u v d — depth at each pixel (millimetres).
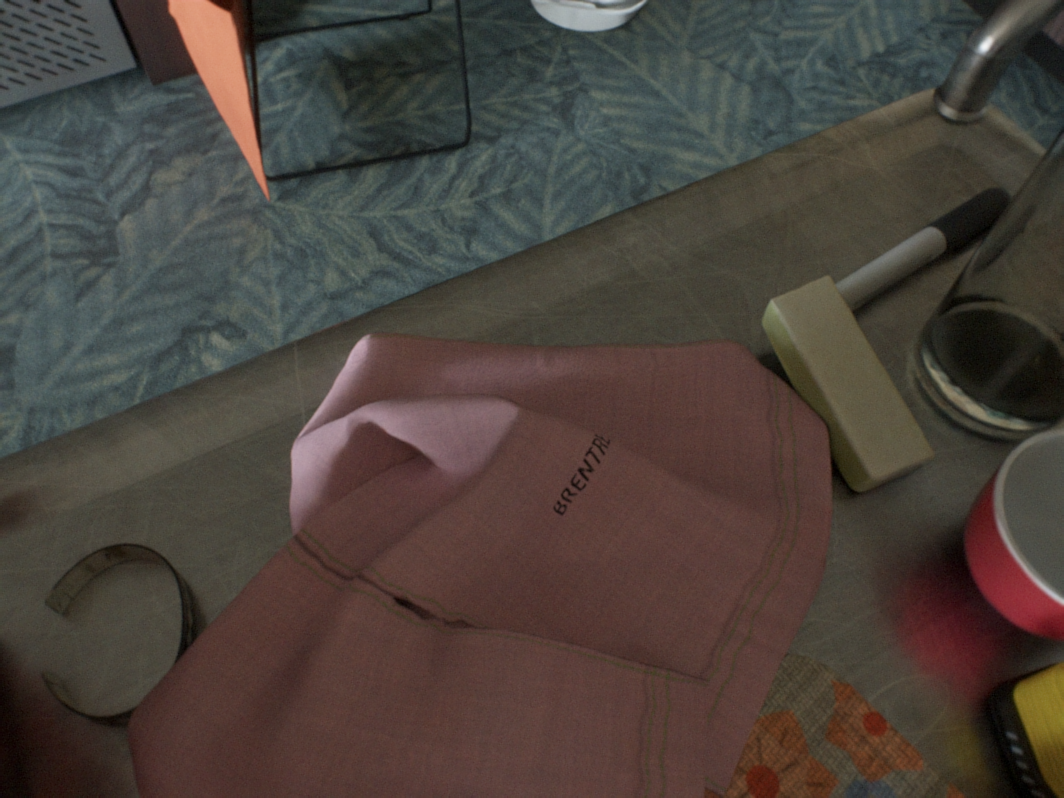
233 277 1567
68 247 1591
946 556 357
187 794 282
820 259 434
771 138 1781
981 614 346
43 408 1424
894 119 472
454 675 292
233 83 1438
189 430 371
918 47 1937
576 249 421
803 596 343
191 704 296
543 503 328
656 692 319
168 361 1476
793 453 364
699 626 337
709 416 380
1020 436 387
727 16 1972
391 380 379
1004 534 304
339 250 1605
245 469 368
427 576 307
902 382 399
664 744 311
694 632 336
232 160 1710
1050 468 343
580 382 387
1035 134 1809
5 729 314
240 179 1685
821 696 326
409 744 281
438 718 284
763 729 320
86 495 359
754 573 343
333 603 315
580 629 334
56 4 1587
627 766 306
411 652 305
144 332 1503
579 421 380
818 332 373
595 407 383
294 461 354
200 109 1777
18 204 1638
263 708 295
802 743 318
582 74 1862
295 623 318
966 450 382
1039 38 1891
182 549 350
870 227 445
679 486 343
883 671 333
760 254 434
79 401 1432
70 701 316
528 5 1972
